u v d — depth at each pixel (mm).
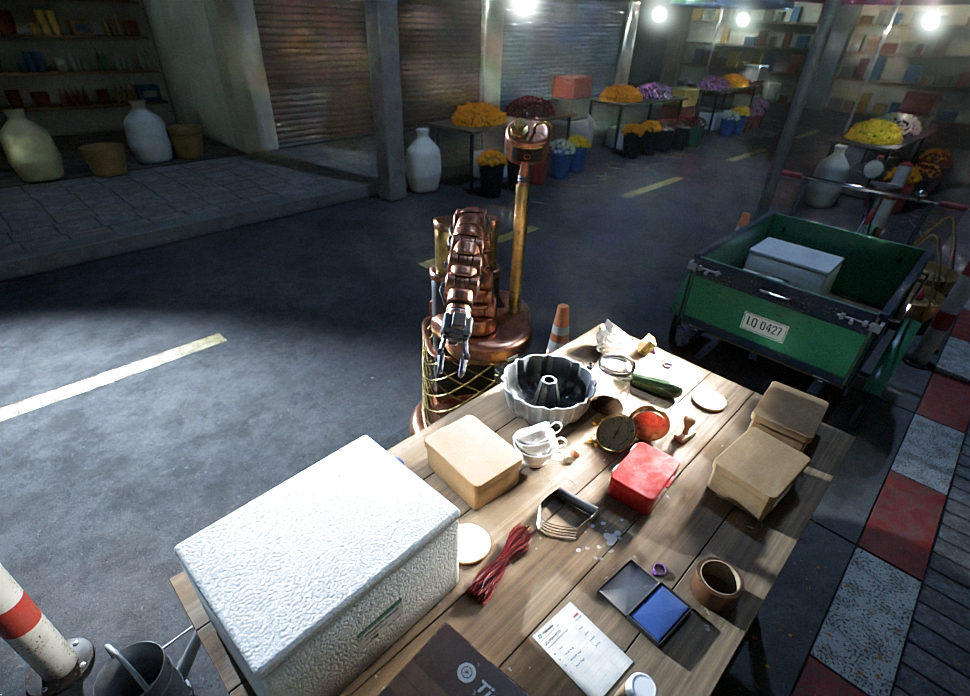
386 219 5009
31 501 2079
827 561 1971
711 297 2483
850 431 2550
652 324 3465
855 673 1632
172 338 3125
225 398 2666
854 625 1763
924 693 1596
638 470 1198
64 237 4067
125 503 2085
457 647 764
